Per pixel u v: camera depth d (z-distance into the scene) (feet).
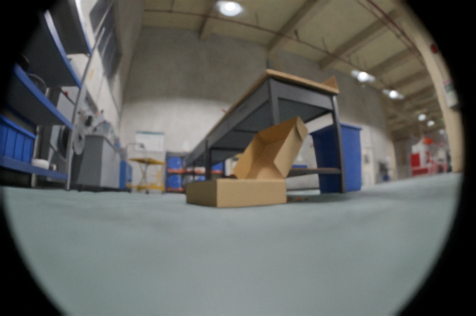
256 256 0.494
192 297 0.266
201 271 0.388
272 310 0.221
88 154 7.656
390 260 0.293
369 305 0.170
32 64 3.212
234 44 26.770
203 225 1.031
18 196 1.145
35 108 3.294
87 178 7.479
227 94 24.927
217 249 0.572
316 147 6.437
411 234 0.403
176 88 22.926
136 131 20.616
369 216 0.878
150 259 0.438
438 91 6.863
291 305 0.228
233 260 0.467
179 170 20.518
